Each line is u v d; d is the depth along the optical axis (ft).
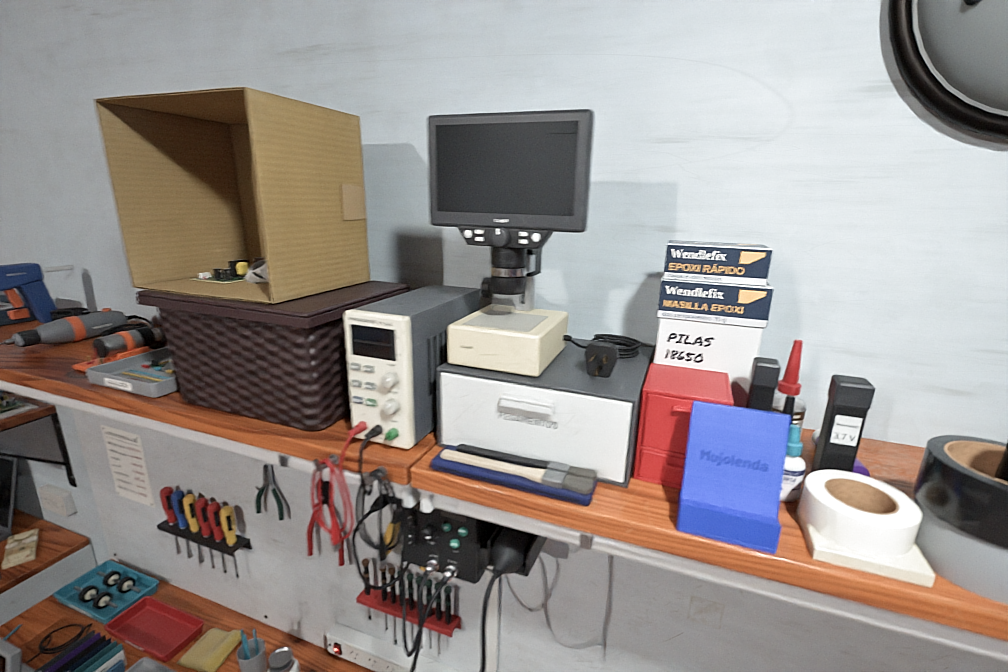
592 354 1.745
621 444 1.622
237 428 2.036
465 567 2.057
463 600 3.091
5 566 4.362
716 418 1.453
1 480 4.780
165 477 3.935
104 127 1.956
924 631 1.313
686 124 2.012
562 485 1.567
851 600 1.305
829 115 1.834
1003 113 1.647
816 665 2.353
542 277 2.410
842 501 1.513
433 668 3.276
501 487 1.649
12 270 3.265
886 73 1.744
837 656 2.303
